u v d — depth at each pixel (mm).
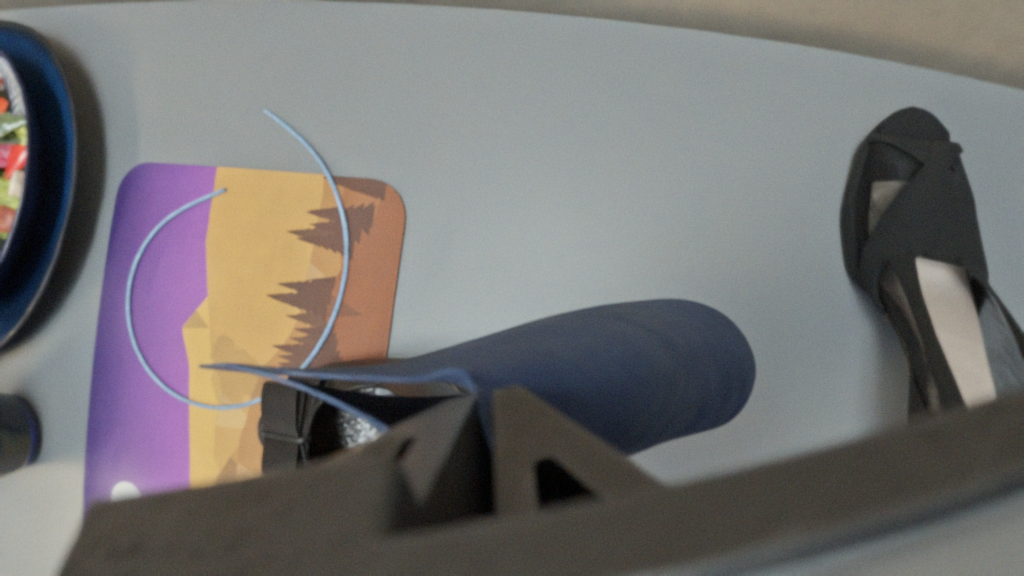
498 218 407
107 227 448
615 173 398
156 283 435
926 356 276
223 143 438
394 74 423
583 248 398
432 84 419
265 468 339
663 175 394
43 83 450
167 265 435
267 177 428
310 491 50
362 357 410
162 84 449
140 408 431
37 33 431
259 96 436
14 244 401
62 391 445
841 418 370
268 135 433
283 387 348
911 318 295
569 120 405
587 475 79
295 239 422
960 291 328
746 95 390
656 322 204
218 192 429
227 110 439
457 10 420
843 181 378
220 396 422
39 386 449
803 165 383
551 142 405
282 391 347
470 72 416
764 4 446
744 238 385
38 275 436
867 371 369
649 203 394
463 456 79
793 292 379
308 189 423
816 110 383
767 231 383
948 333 301
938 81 373
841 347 372
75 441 441
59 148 447
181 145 443
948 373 252
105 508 54
